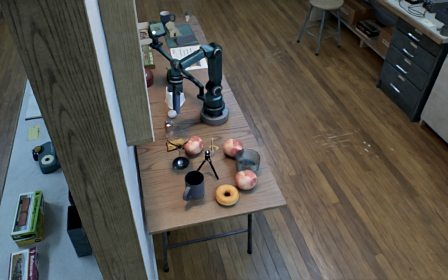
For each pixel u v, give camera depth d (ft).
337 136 9.768
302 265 7.200
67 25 1.898
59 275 4.284
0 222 4.863
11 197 5.163
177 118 6.925
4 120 10.906
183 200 5.532
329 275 7.030
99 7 3.305
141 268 3.398
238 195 5.456
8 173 5.500
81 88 2.137
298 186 8.617
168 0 16.627
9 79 12.506
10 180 5.396
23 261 4.298
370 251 7.349
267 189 5.610
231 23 14.722
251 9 15.559
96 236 2.984
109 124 2.333
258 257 7.365
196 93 7.467
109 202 2.771
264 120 10.370
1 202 5.106
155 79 7.899
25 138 6.053
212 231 7.846
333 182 8.655
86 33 1.944
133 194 3.975
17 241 4.503
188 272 7.202
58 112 2.203
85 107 2.220
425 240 7.468
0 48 14.111
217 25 14.654
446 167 8.827
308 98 11.000
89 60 2.041
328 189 8.513
